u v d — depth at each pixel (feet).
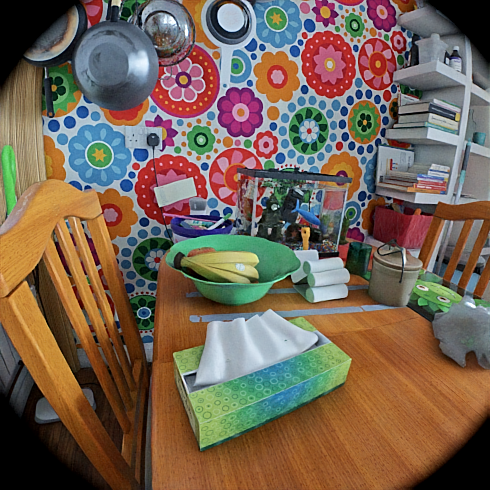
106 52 2.153
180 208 3.763
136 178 3.453
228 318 1.718
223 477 0.793
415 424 1.006
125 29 2.175
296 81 3.690
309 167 4.188
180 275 2.276
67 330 3.654
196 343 1.462
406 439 0.938
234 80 3.436
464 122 3.790
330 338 1.589
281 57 3.516
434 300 2.127
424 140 3.947
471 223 2.544
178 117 3.376
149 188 3.546
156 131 3.327
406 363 1.388
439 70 3.345
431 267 4.583
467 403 1.085
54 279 1.113
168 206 3.701
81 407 0.989
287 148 3.975
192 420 0.925
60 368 0.921
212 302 1.894
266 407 0.976
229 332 1.220
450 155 4.023
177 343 1.447
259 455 0.882
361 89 4.034
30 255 0.895
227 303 1.727
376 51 3.898
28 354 0.806
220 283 1.452
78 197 1.465
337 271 2.039
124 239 3.652
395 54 4.012
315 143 4.089
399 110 4.046
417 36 3.707
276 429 0.992
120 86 2.353
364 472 0.816
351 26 3.648
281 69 3.571
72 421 0.941
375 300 2.081
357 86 3.997
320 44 3.610
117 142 3.240
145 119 3.259
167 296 1.924
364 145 4.374
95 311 1.448
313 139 4.058
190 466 0.819
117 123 3.169
